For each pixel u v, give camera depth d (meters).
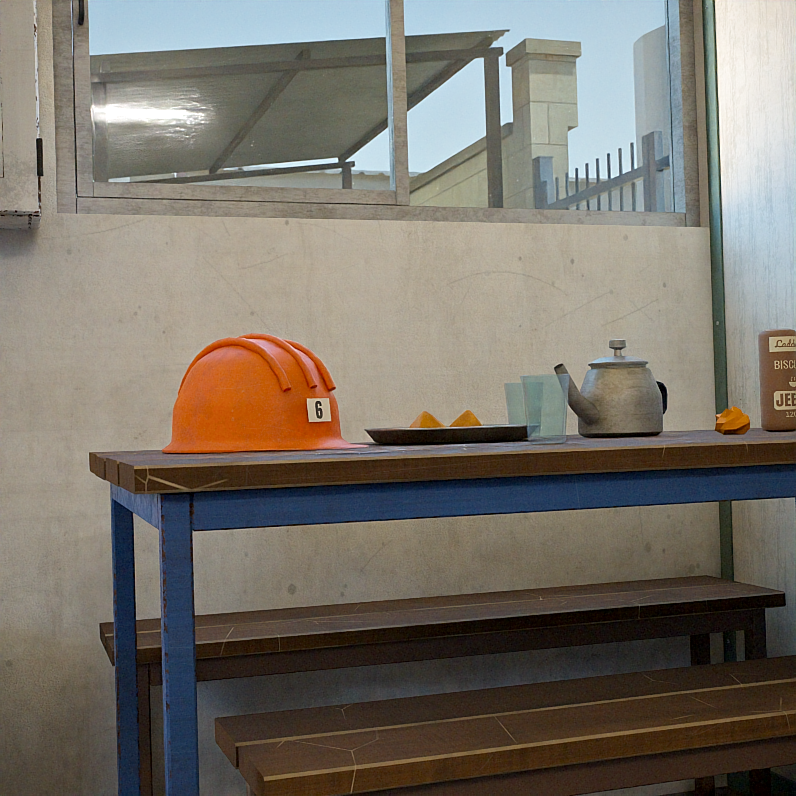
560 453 1.287
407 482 1.259
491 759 1.235
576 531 2.412
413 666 2.303
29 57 1.961
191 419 1.582
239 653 1.906
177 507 1.187
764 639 2.221
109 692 2.132
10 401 2.093
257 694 2.211
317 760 1.213
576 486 1.317
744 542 2.433
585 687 1.495
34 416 2.105
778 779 2.331
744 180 2.404
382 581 2.288
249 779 1.226
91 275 2.139
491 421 2.362
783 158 2.282
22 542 2.094
